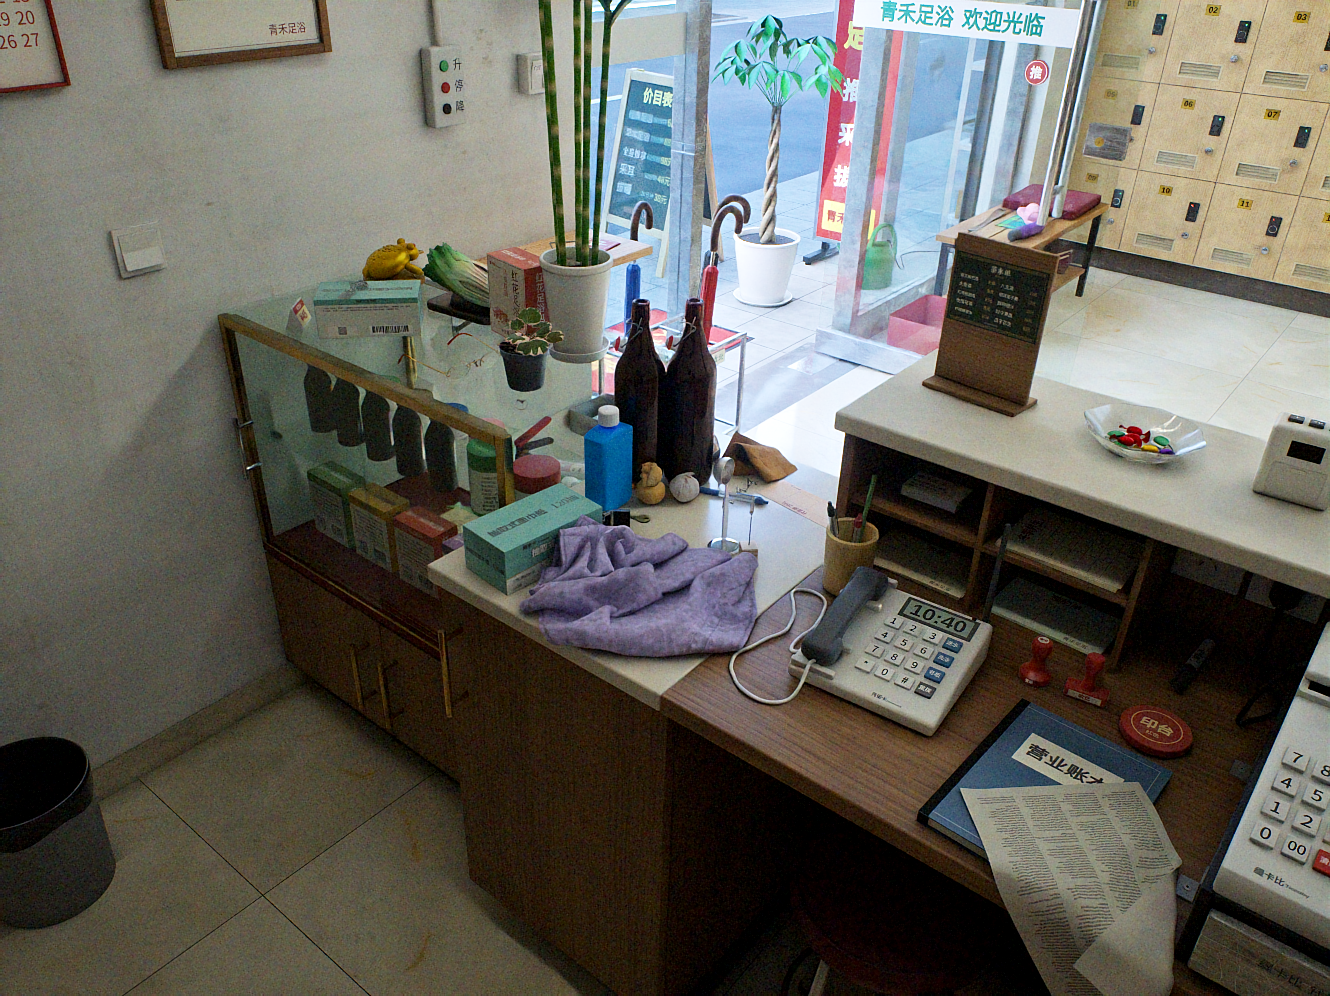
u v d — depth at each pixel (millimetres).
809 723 1287
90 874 1954
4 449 1820
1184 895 1074
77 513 1961
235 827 2149
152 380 1988
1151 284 5297
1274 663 1401
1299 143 4687
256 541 2298
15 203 1705
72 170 1755
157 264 1903
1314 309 4948
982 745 1237
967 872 1105
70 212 1774
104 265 1847
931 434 1420
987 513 1408
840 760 1234
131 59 1768
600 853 1605
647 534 1654
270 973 1865
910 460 1643
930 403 1506
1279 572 1176
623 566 1498
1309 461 1244
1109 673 1383
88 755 2151
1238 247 5007
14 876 1854
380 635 2124
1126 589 1349
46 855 1860
